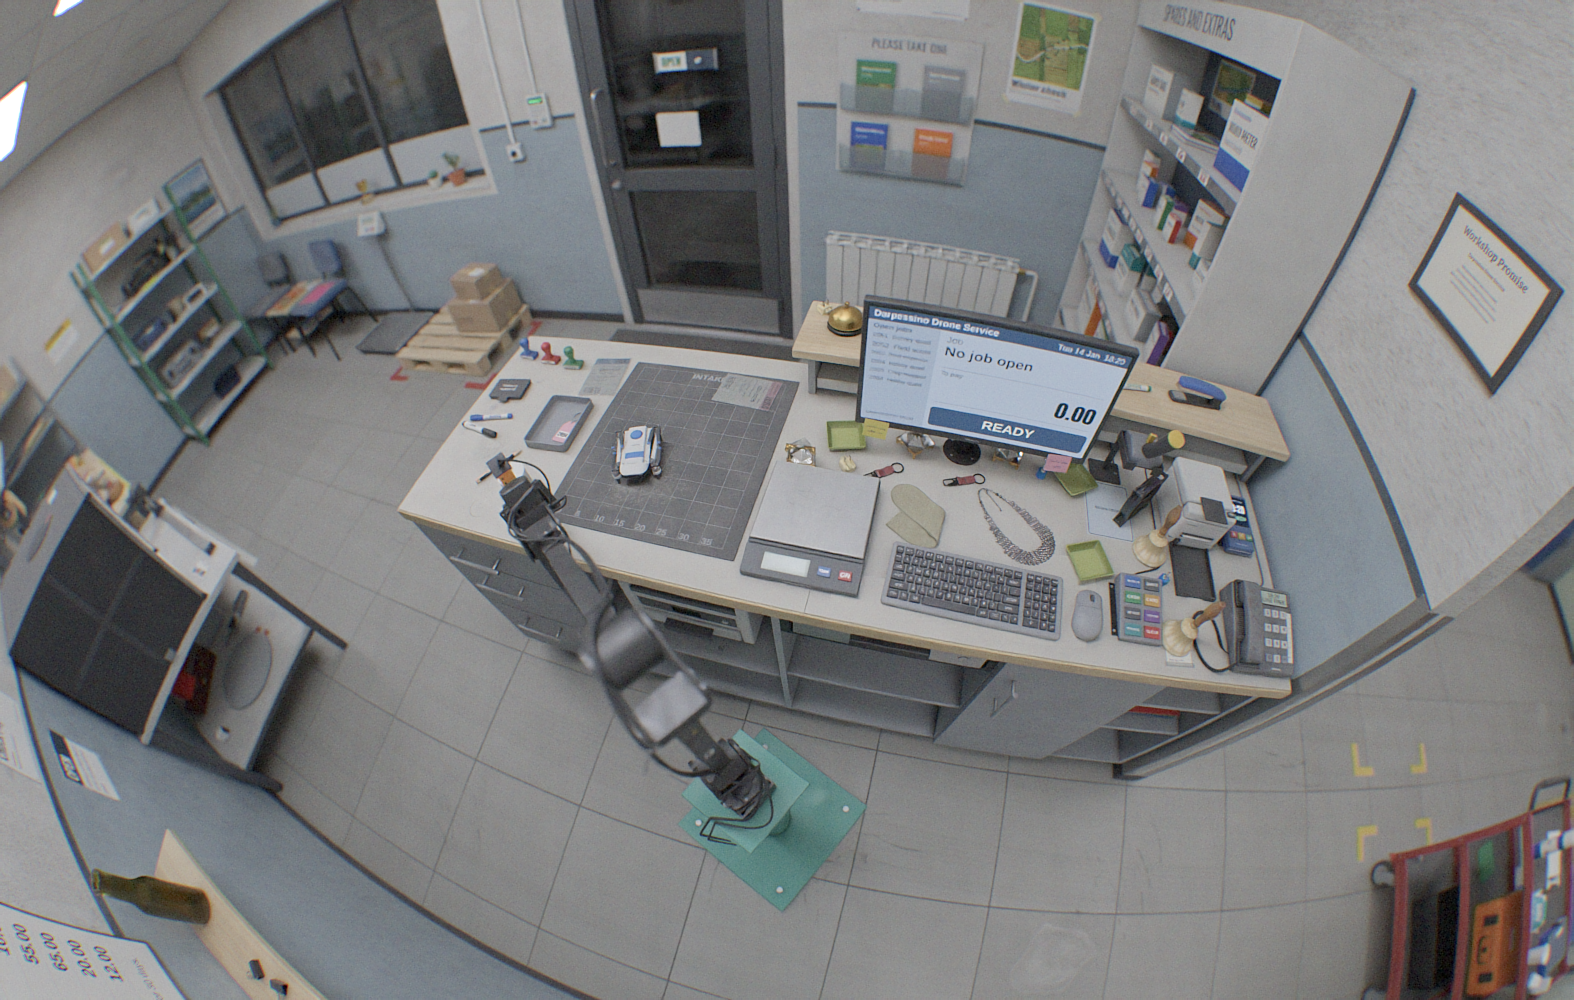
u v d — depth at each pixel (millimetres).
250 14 1295
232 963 381
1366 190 643
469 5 1569
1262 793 1463
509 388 1374
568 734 1713
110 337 1770
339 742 1609
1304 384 962
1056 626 952
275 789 1409
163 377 2231
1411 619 567
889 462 1209
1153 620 937
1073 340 831
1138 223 1419
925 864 1466
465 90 1954
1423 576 555
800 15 1582
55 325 1237
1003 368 918
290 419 2789
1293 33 503
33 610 471
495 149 2241
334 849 1308
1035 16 1380
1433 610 523
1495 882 604
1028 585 995
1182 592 979
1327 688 796
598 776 1632
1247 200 800
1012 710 1213
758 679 1727
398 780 1555
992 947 1291
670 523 1114
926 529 1087
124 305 1780
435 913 1287
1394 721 1508
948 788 1608
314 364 3162
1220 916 1228
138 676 862
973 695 1217
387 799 1506
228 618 1634
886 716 1648
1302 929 1111
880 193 2160
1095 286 1811
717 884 1438
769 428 1270
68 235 1113
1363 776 1403
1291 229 799
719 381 1372
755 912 1387
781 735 1729
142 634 894
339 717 1671
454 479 1203
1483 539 426
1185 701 1085
